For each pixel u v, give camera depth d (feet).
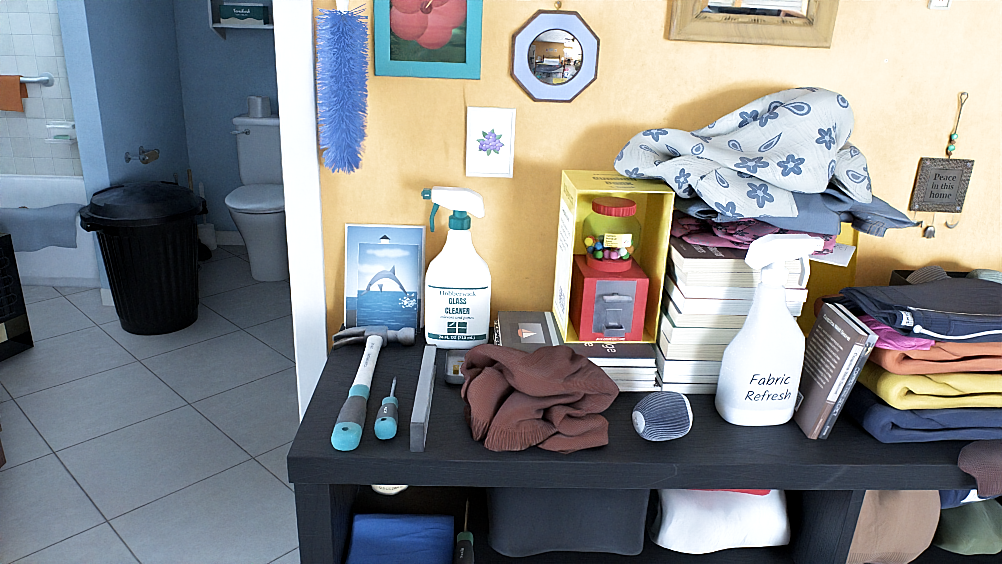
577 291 3.652
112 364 9.348
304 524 3.087
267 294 11.746
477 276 3.756
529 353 3.128
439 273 3.744
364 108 3.660
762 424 3.285
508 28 3.732
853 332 3.073
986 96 3.930
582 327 3.571
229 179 13.531
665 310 3.607
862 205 3.583
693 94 3.882
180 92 12.866
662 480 3.030
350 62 3.550
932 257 4.266
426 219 4.086
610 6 3.709
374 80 3.805
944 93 3.918
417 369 3.672
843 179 3.323
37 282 11.630
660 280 3.536
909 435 3.147
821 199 3.460
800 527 3.653
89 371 9.149
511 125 3.881
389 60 3.731
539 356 3.133
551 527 3.411
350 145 3.634
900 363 3.076
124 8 10.665
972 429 3.171
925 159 4.020
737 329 3.440
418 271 4.056
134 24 11.006
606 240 3.479
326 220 4.070
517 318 3.838
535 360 3.108
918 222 4.159
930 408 3.146
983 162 4.065
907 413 3.163
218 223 13.829
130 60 10.925
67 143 12.857
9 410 8.218
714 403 3.474
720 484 3.048
